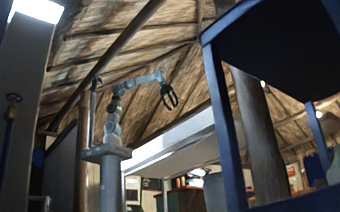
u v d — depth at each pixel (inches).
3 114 31.75
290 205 22.16
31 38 39.10
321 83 49.22
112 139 83.94
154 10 119.54
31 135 33.37
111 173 77.84
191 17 190.71
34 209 194.92
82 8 110.39
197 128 75.99
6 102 32.78
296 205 21.70
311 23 34.39
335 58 42.01
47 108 206.16
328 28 35.31
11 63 35.34
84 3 109.14
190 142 82.44
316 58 41.81
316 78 47.45
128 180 219.68
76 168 140.05
